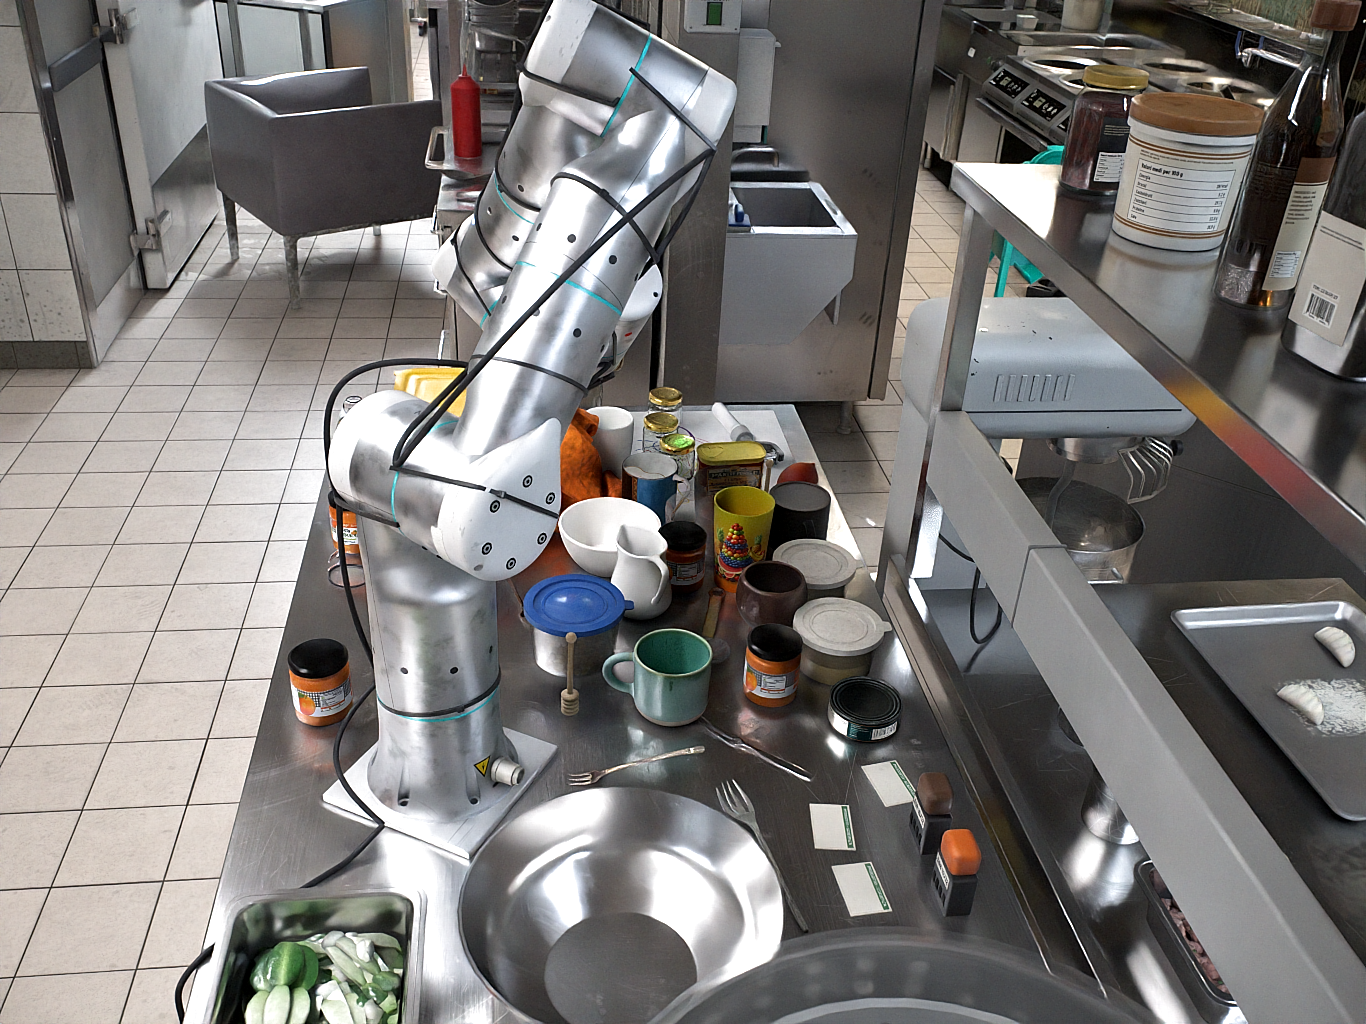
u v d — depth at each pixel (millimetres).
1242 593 1773
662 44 1086
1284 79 4329
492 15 4073
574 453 1750
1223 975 922
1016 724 1498
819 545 1662
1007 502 1337
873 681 1459
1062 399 1809
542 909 1158
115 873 2320
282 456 3738
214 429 3867
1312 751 1479
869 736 1401
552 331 1053
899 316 4983
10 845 2366
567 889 1179
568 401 1079
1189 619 1694
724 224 2999
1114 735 1085
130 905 2257
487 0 3559
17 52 3679
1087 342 1790
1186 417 1853
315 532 1740
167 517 3409
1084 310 1108
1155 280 1107
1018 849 1277
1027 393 1797
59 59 3929
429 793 1253
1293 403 890
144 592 3099
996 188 1343
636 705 1424
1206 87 4816
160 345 4396
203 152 5390
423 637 1161
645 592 1562
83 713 2700
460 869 1220
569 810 1186
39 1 3795
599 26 1060
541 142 1163
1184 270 1135
